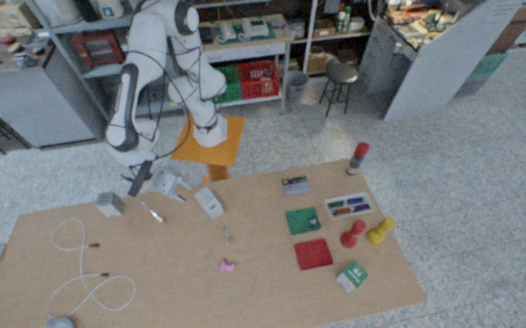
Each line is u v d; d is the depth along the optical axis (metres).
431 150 2.396
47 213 1.133
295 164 2.336
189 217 1.109
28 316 0.895
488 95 2.840
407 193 2.130
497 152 2.363
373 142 2.471
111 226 1.091
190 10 0.805
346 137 2.516
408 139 2.483
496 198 2.082
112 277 0.963
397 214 2.020
